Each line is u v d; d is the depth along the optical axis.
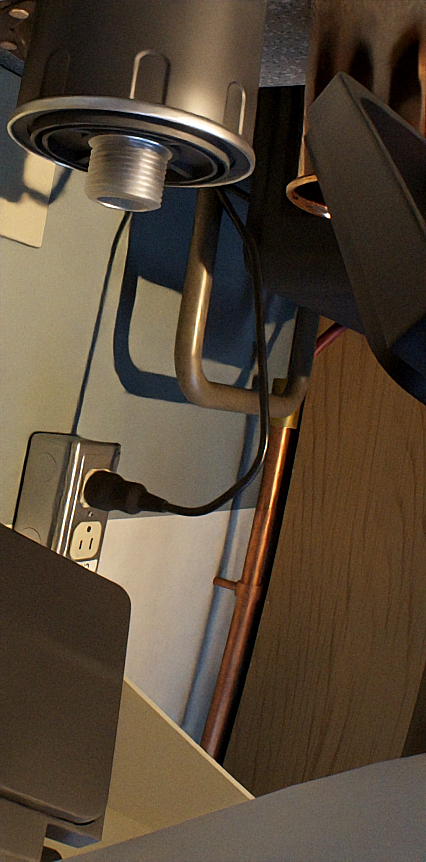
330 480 0.859
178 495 0.766
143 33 0.224
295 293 0.571
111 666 0.103
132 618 0.722
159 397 0.728
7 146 0.556
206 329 0.784
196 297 0.613
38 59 0.243
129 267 0.682
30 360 0.596
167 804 0.337
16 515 0.590
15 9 0.369
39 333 0.601
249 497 0.887
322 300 0.573
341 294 0.542
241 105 0.234
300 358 0.784
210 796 0.325
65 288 0.621
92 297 0.646
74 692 0.097
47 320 0.607
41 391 0.606
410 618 0.755
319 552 0.845
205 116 0.224
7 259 0.573
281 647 0.843
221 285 0.803
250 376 0.864
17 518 0.587
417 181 0.056
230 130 0.228
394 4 0.307
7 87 0.553
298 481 0.885
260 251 0.571
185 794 0.333
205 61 0.225
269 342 0.896
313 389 0.900
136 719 0.362
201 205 0.626
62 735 0.091
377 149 0.056
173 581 0.773
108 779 0.089
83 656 0.102
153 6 0.225
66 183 0.616
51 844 0.314
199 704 0.848
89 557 0.578
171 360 0.739
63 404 0.626
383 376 0.847
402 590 0.770
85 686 0.098
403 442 0.813
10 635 0.099
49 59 0.239
